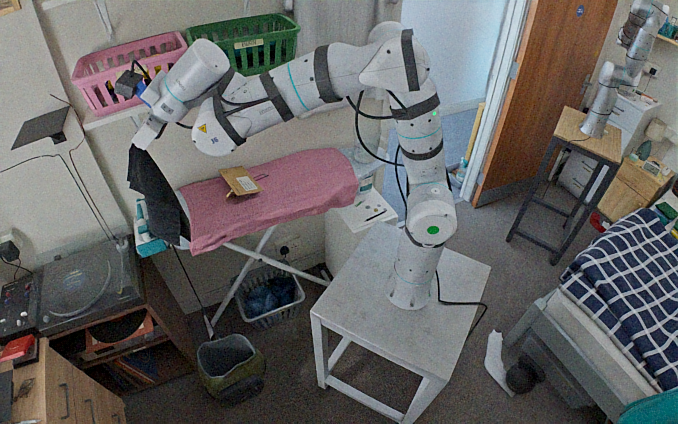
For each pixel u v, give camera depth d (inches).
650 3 46.73
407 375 66.17
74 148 41.17
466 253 89.41
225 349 57.64
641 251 58.35
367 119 65.42
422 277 38.42
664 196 76.33
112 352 49.65
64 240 48.39
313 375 66.19
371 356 69.33
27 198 41.21
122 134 44.98
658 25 47.93
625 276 54.09
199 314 75.33
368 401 55.11
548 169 104.72
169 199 36.64
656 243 59.76
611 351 47.11
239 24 42.89
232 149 27.56
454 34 118.11
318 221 77.30
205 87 28.05
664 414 15.58
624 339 46.46
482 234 94.31
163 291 59.27
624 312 48.61
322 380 58.41
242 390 57.03
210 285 73.76
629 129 80.84
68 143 40.40
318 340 46.66
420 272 37.72
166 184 36.34
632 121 79.27
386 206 67.89
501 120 81.70
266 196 53.14
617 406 45.33
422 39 113.48
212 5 40.31
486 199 100.83
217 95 26.79
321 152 61.47
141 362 57.60
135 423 56.18
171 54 33.37
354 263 47.28
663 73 77.95
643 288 51.88
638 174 83.82
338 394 63.39
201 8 39.89
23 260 46.10
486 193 98.66
